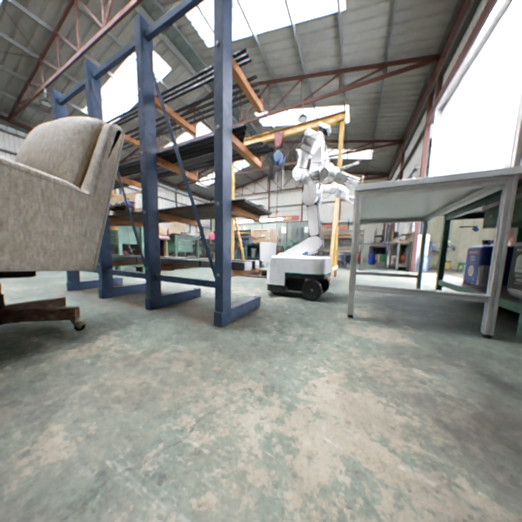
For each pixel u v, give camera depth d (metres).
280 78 6.185
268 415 0.535
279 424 0.507
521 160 0.961
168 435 0.470
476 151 1.354
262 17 4.672
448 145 1.778
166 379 0.674
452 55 4.020
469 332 1.163
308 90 6.566
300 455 0.430
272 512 0.335
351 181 1.485
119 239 3.332
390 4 3.923
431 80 5.011
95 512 0.329
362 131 8.080
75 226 0.950
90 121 1.071
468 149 1.454
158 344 0.924
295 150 11.065
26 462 0.404
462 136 1.550
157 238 1.454
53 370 0.709
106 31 4.084
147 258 1.418
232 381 0.672
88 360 0.778
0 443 0.441
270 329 1.138
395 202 1.540
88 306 1.510
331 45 4.960
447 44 4.182
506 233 1.011
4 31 4.979
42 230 0.836
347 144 9.096
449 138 1.769
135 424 0.497
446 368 0.780
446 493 0.367
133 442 0.451
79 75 6.228
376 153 9.508
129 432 0.475
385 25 4.313
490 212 1.412
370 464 0.415
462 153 1.533
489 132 1.234
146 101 1.314
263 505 0.344
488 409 0.574
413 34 4.340
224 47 1.003
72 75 6.224
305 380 0.686
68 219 0.922
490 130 1.226
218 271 1.131
